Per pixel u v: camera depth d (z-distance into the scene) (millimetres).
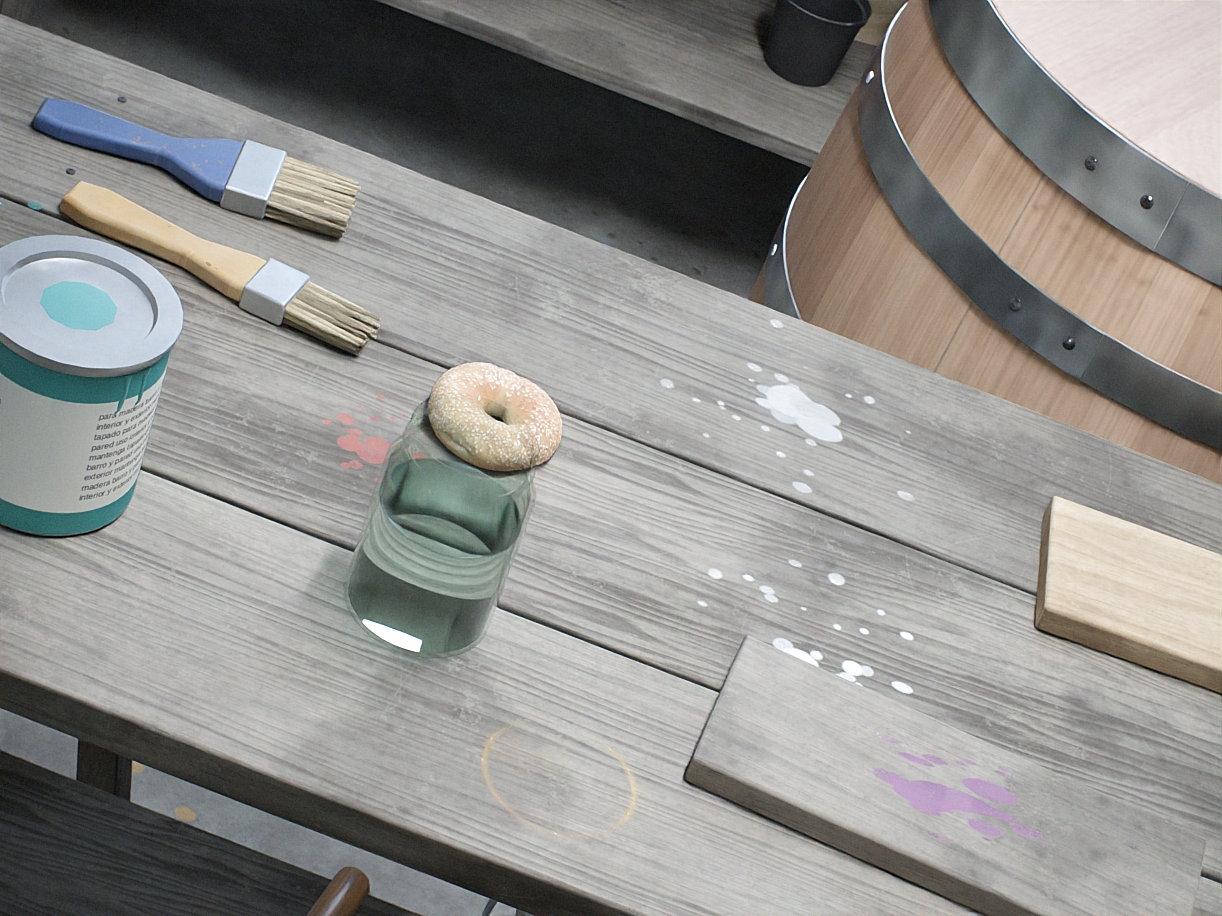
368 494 1805
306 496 1787
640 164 3703
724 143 3801
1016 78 2168
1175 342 2134
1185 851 1752
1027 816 1734
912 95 2276
